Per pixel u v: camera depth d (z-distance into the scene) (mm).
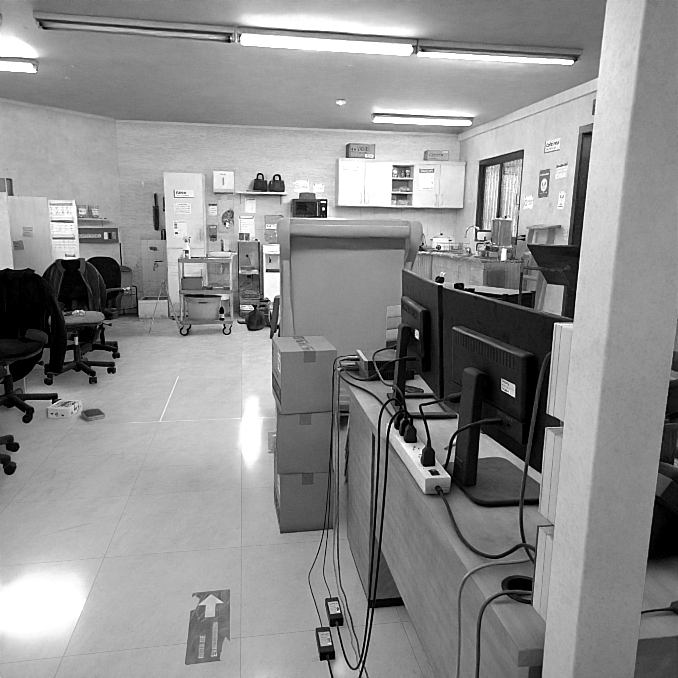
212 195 7937
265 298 7199
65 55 4650
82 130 7218
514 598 870
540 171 6116
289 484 2406
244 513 2607
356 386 1955
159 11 3617
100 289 5011
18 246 4807
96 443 3393
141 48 4405
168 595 2038
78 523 2509
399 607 1992
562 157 5701
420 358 1589
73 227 5625
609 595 673
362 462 2013
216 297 6625
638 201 585
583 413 653
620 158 584
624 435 635
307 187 8115
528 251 6142
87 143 7290
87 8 3600
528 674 785
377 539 1841
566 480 690
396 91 5674
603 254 612
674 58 563
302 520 2449
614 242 594
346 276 3428
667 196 589
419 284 1655
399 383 1714
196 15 3671
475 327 1259
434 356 1525
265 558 2265
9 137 6531
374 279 3443
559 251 2515
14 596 2030
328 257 3397
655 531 969
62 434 3528
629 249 594
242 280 8222
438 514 1116
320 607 1985
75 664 1726
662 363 625
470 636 1087
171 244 7538
